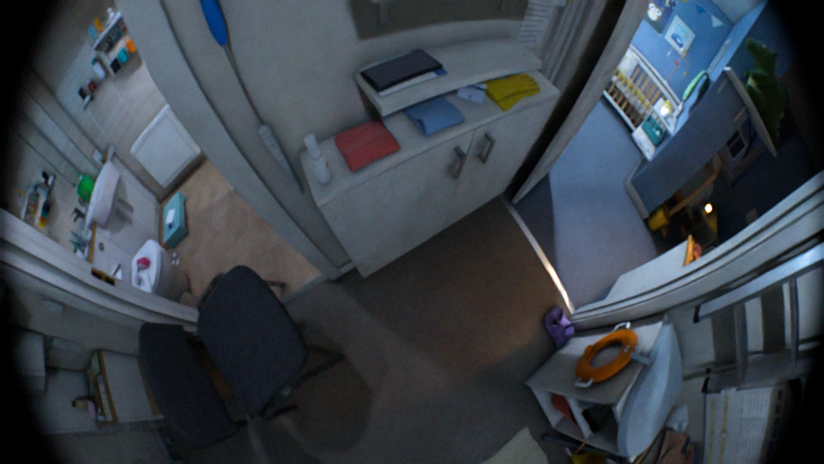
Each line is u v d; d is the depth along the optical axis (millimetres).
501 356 1156
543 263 1343
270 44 273
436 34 439
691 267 408
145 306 464
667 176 1104
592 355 774
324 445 933
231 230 1337
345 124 533
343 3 286
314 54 343
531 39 568
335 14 297
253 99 335
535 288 1292
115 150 589
